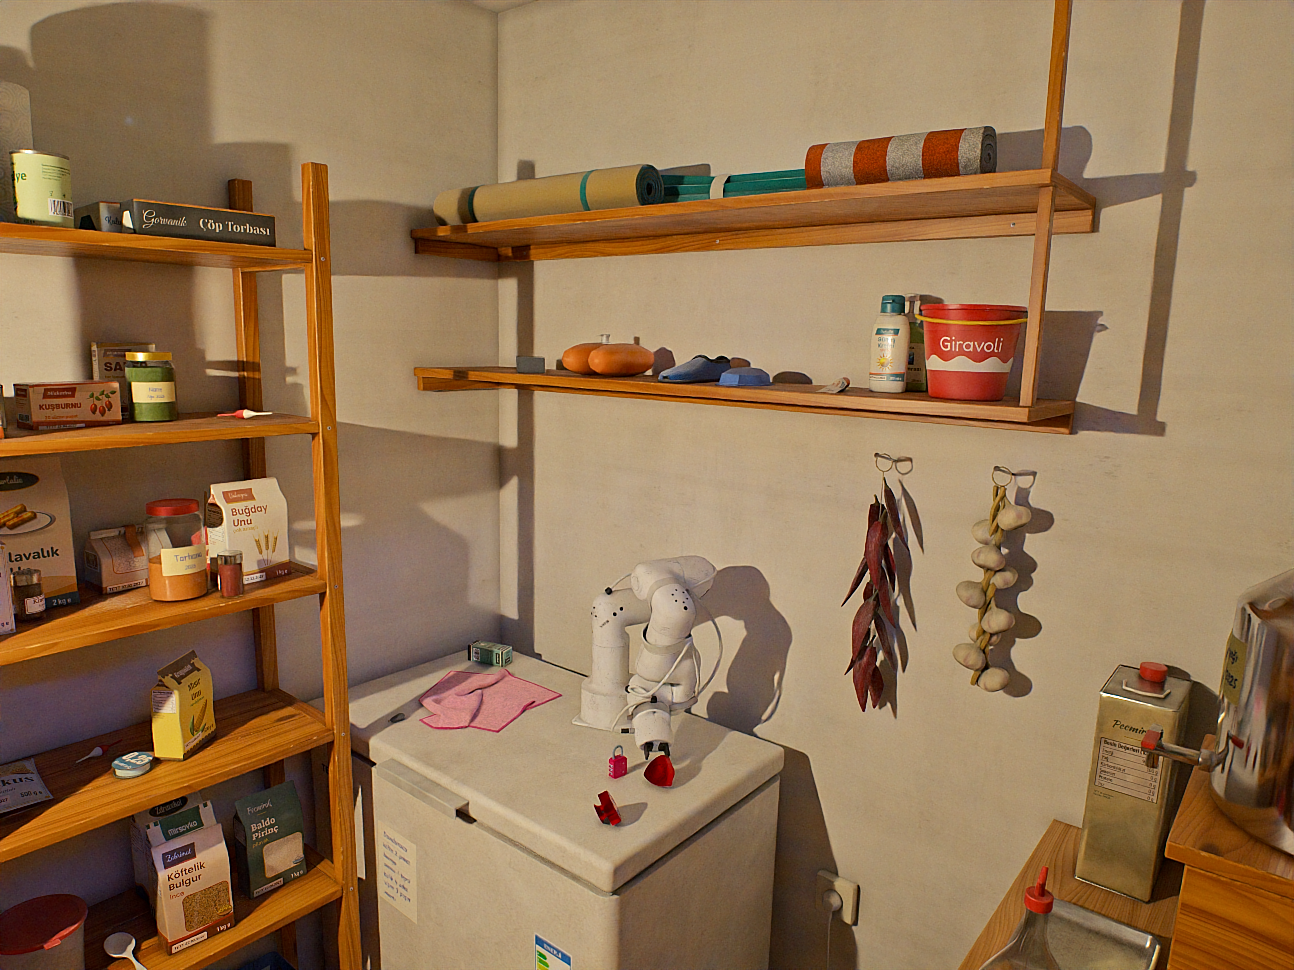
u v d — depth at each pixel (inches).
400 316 78.86
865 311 62.94
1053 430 54.99
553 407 84.54
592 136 77.16
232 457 68.40
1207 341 49.72
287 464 72.15
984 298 57.47
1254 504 49.23
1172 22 48.72
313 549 75.08
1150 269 51.10
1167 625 52.90
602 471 81.47
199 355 65.34
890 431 62.88
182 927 59.28
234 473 68.70
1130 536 53.63
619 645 70.54
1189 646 52.26
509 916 59.60
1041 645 57.92
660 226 66.43
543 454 86.26
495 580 92.40
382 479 79.68
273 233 58.27
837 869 70.41
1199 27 47.93
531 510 88.41
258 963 74.68
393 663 83.35
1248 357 48.54
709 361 65.99
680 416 74.84
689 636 63.96
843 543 66.43
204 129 63.35
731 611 73.99
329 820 74.37
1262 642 35.10
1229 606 50.65
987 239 56.86
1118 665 54.03
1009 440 57.61
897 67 59.15
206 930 60.62
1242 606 36.91
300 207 70.02
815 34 62.61
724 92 68.05
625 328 77.52
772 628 71.55
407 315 79.43
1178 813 37.52
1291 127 45.90
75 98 56.62
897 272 61.04
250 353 66.94
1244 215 47.79
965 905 63.66
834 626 67.83
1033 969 42.91
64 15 55.42
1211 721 51.97
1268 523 48.91
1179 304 50.38
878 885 68.16
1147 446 52.41
